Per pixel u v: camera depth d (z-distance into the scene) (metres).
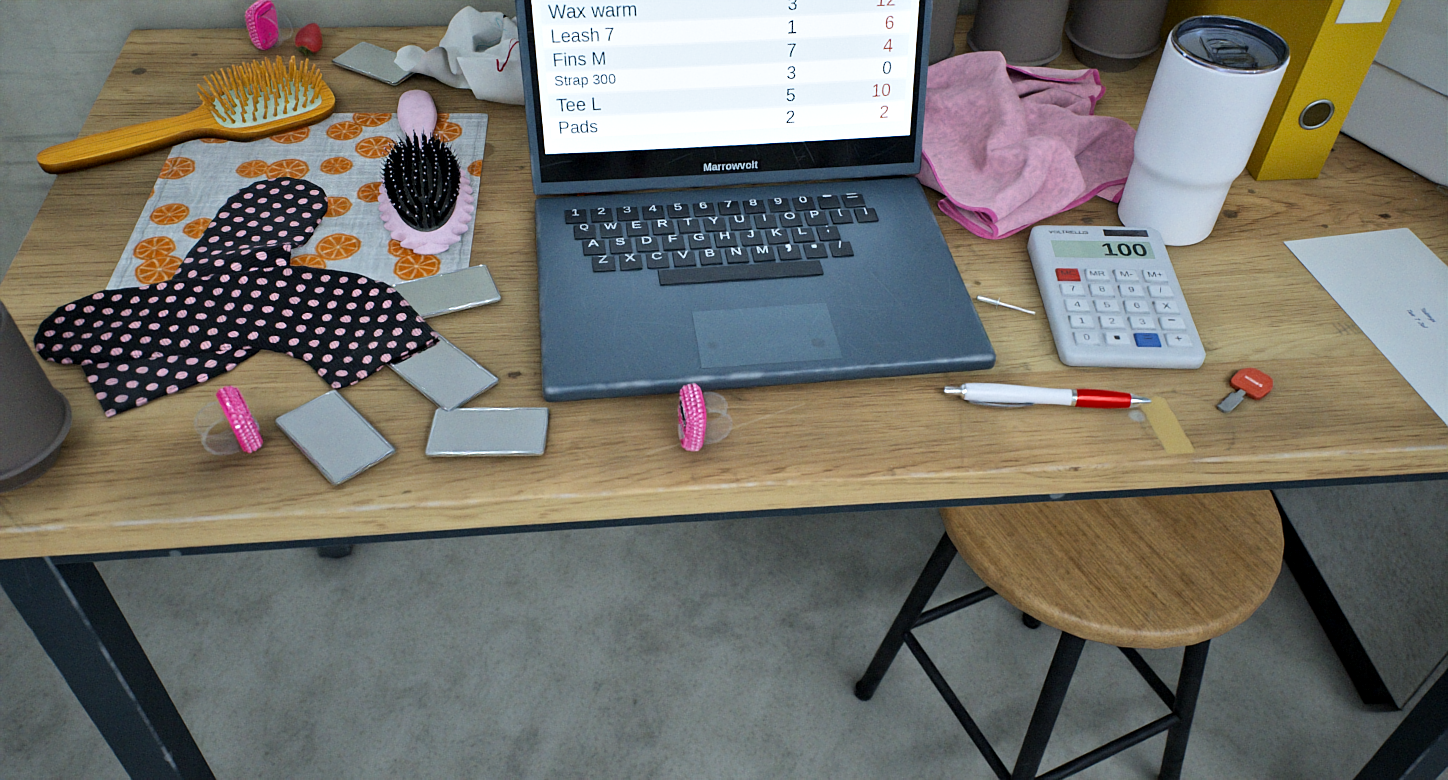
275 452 0.758
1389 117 1.021
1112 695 1.509
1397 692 1.443
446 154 0.960
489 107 1.061
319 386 0.802
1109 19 1.092
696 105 0.917
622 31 0.885
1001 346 0.852
